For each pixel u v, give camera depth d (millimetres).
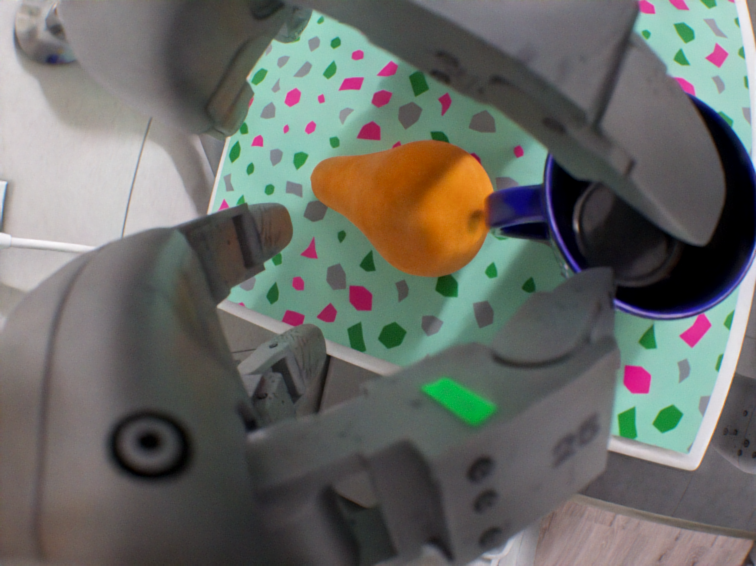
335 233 260
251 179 295
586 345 60
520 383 51
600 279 79
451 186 166
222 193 309
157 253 59
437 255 176
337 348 260
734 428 287
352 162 208
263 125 292
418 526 51
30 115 192
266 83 294
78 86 219
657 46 168
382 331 244
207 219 115
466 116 223
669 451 168
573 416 50
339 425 51
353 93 257
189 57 54
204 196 373
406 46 56
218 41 55
